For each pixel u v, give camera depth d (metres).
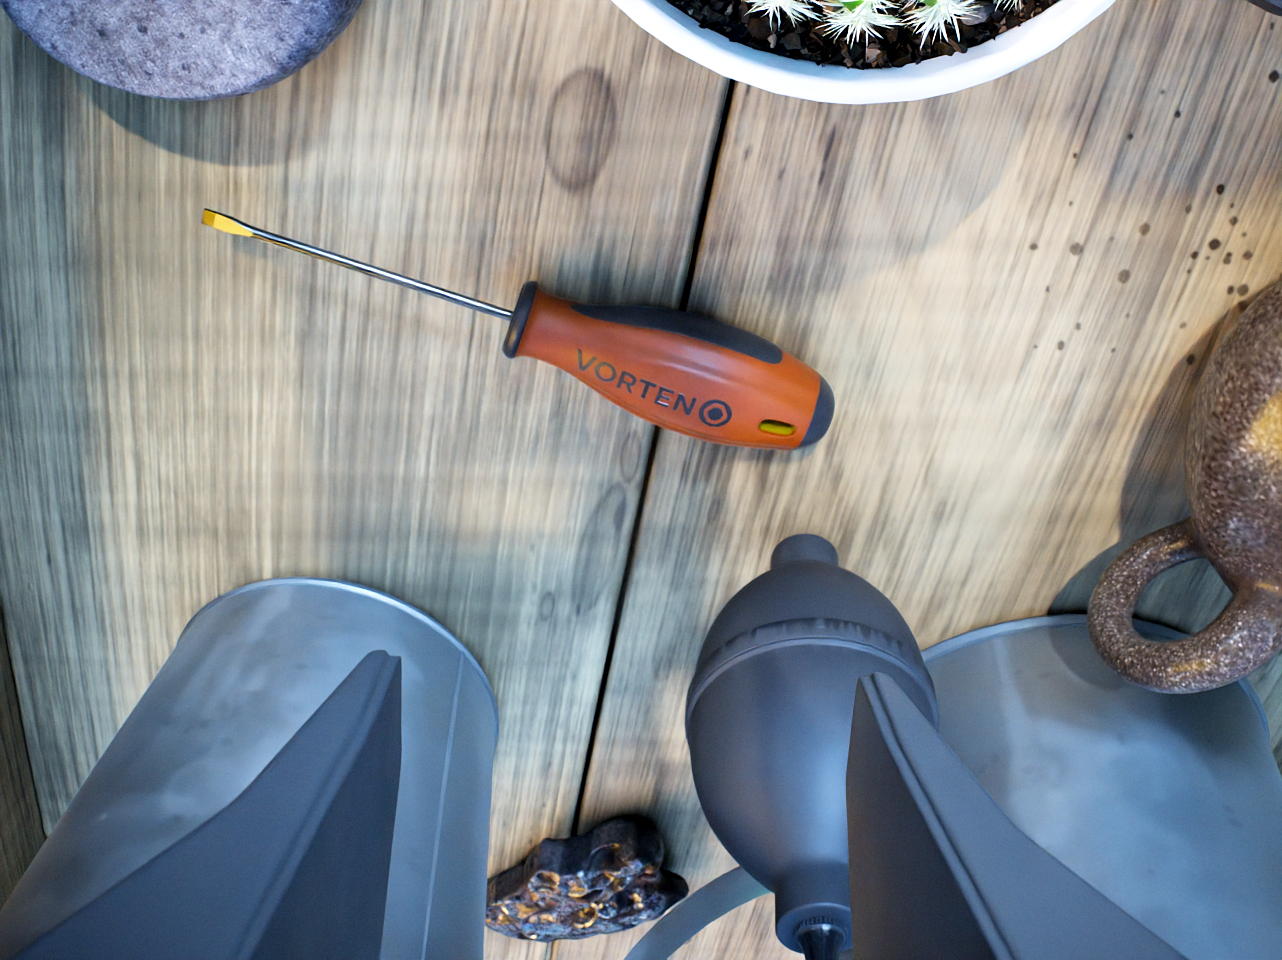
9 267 0.299
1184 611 0.360
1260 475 0.268
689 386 0.289
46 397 0.319
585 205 0.294
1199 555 0.312
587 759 0.416
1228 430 0.272
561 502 0.337
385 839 0.109
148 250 0.298
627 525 0.342
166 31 0.239
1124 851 0.290
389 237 0.297
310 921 0.084
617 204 0.294
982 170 0.291
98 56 0.242
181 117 0.281
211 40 0.241
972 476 0.334
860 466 0.332
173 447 0.327
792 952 0.441
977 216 0.296
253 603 0.338
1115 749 0.316
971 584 0.353
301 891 0.082
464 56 0.275
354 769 0.095
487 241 0.298
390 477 0.333
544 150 0.287
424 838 0.293
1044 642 0.349
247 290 0.304
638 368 0.288
